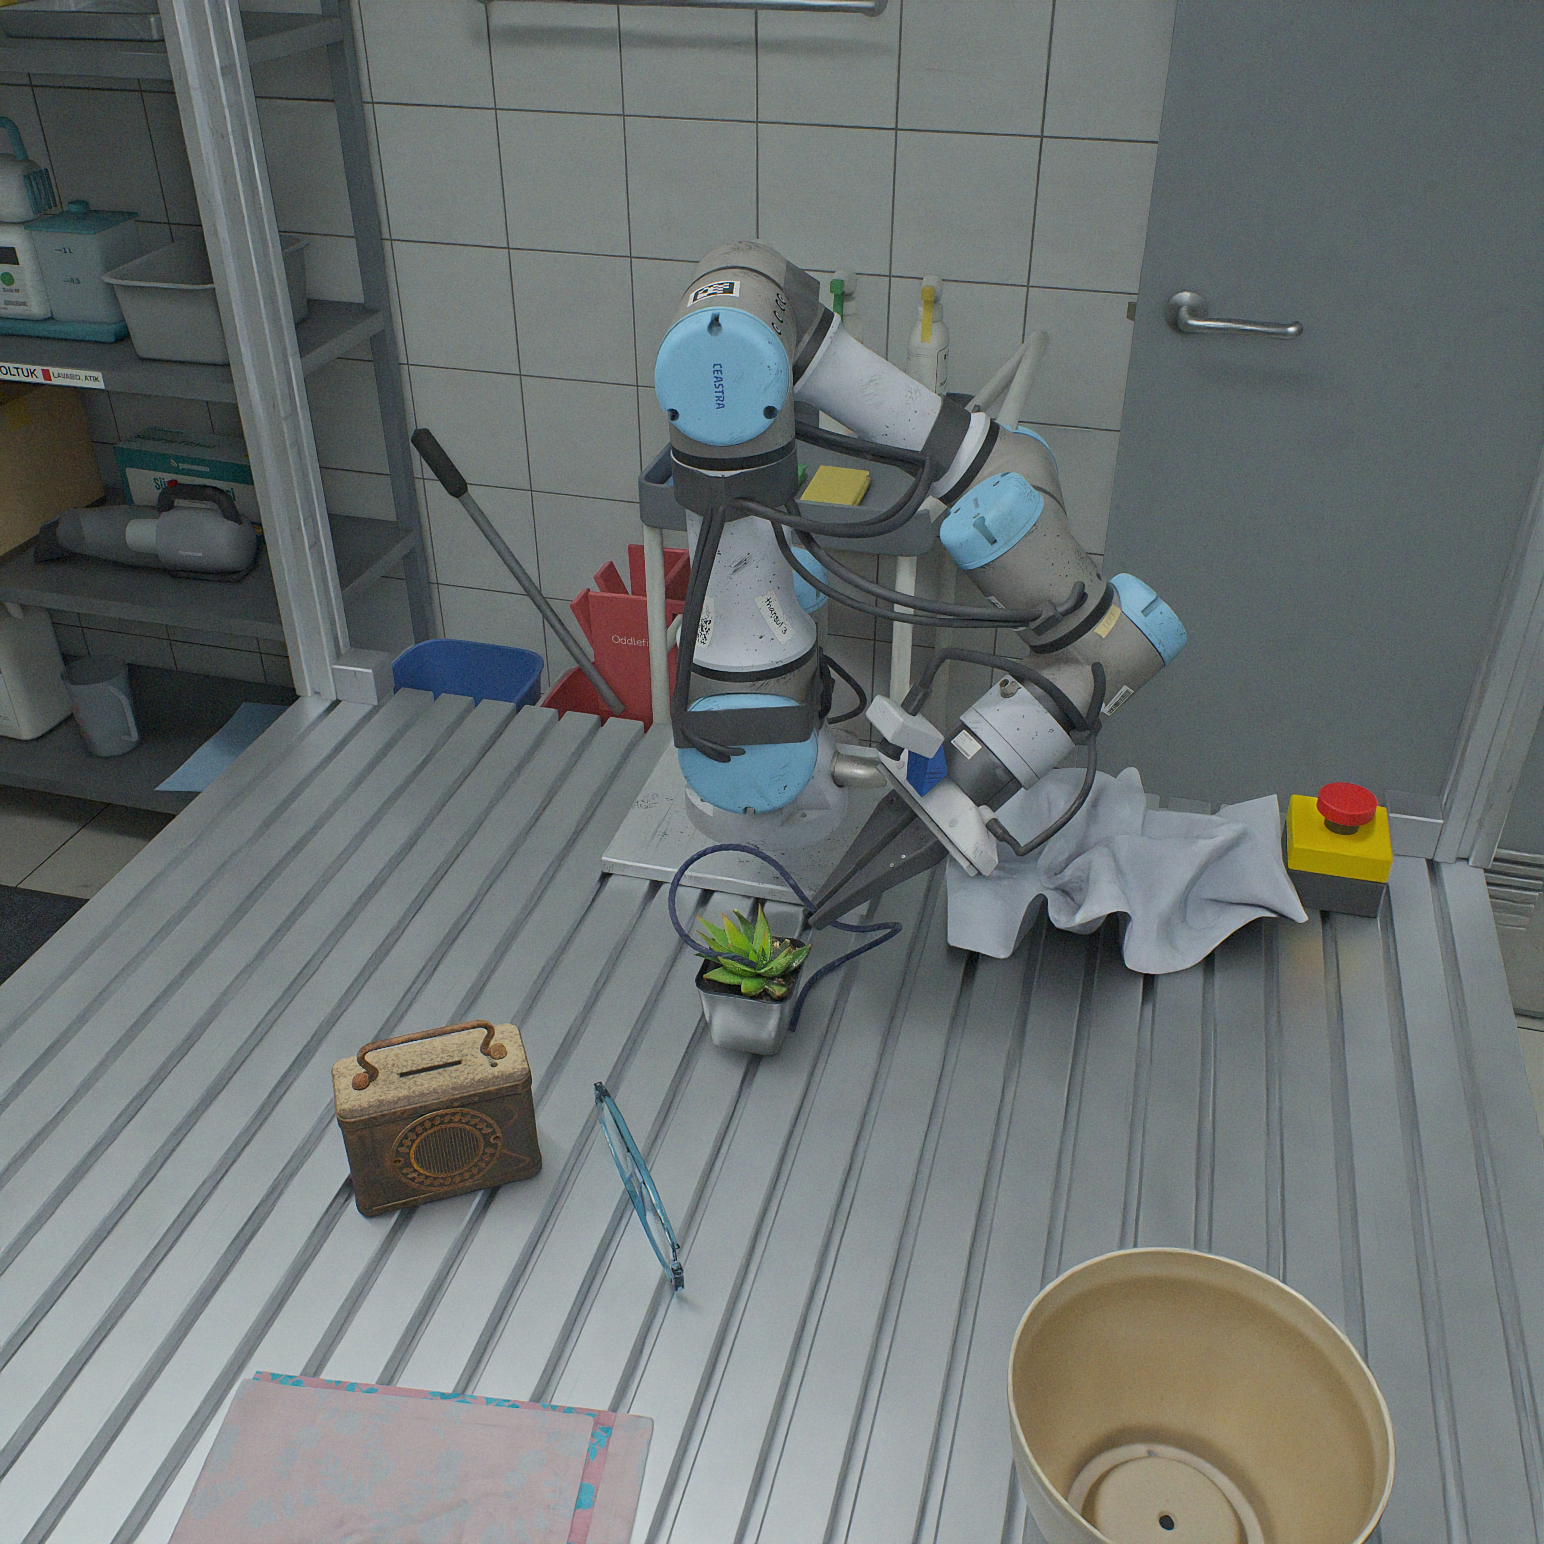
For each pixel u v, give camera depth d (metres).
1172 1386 0.732
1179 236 1.853
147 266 2.198
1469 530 1.947
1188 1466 0.715
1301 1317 0.688
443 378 2.465
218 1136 0.911
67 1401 0.762
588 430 2.444
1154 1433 0.734
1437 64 1.684
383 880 1.139
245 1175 0.886
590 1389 0.767
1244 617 2.093
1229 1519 0.693
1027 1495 0.643
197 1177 0.885
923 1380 0.771
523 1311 0.807
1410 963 1.043
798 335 0.908
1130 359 1.948
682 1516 0.711
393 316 2.430
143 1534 0.704
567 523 2.548
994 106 2.021
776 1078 0.951
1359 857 1.060
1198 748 2.221
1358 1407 0.657
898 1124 0.919
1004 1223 0.855
